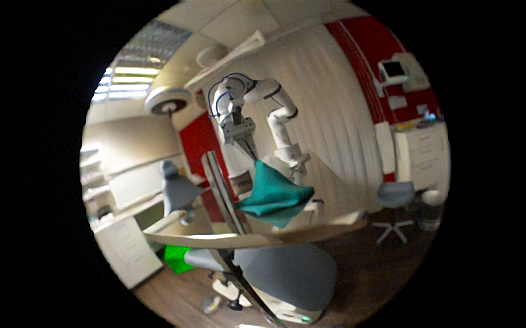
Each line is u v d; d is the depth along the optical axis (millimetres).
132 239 1066
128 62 680
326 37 1027
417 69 616
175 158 2329
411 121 958
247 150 374
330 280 629
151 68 1012
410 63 641
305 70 1261
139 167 1670
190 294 890
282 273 629
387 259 677
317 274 658
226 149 1932
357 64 1092
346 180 1415
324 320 459
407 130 875
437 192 580
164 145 2258
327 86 1230
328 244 1224
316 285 589
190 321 542
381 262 690
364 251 909
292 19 987
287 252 766
